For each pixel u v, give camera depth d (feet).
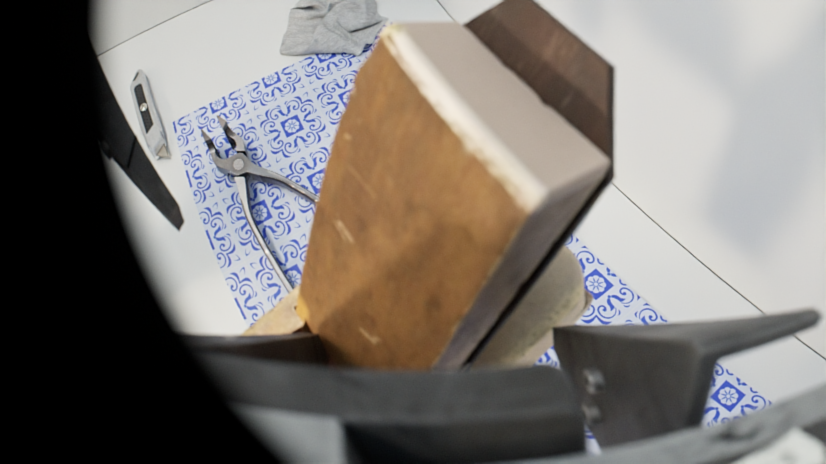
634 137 1.787
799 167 1.396
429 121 0.269
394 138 0.281
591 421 0.309
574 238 1.743
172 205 0.293
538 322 0.435
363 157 0.294
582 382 0.352
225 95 1.561
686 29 1.472
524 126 0.292
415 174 0.274
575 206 0.310
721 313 1.681
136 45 1.453
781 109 1.367
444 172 0.265
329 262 0.318
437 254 0.268
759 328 0.204
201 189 1.242
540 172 0.263
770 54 1.330
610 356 0.285
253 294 1.099
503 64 0.353
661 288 1.699
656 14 1.522
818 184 1.376
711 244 1.749
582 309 0.552
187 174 1.245
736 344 0.193
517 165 0.255
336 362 0.328
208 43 1.687
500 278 0.273
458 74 0.294
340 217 0.307
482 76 0.310
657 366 0.223
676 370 0.205
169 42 1.574
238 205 1.290
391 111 0.282
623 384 0.267
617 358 0.274
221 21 1.801
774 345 1.626
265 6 1.978
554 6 1.809
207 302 0.979
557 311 0.448
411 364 0.284
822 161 1.343
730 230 1.661
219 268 1.092
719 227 1.689
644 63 1.624
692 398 0.192
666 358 0.214
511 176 0.250
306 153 1.573
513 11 0.354
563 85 0.341
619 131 1.827
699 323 0.269
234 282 1.088
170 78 1.465
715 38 1.421
